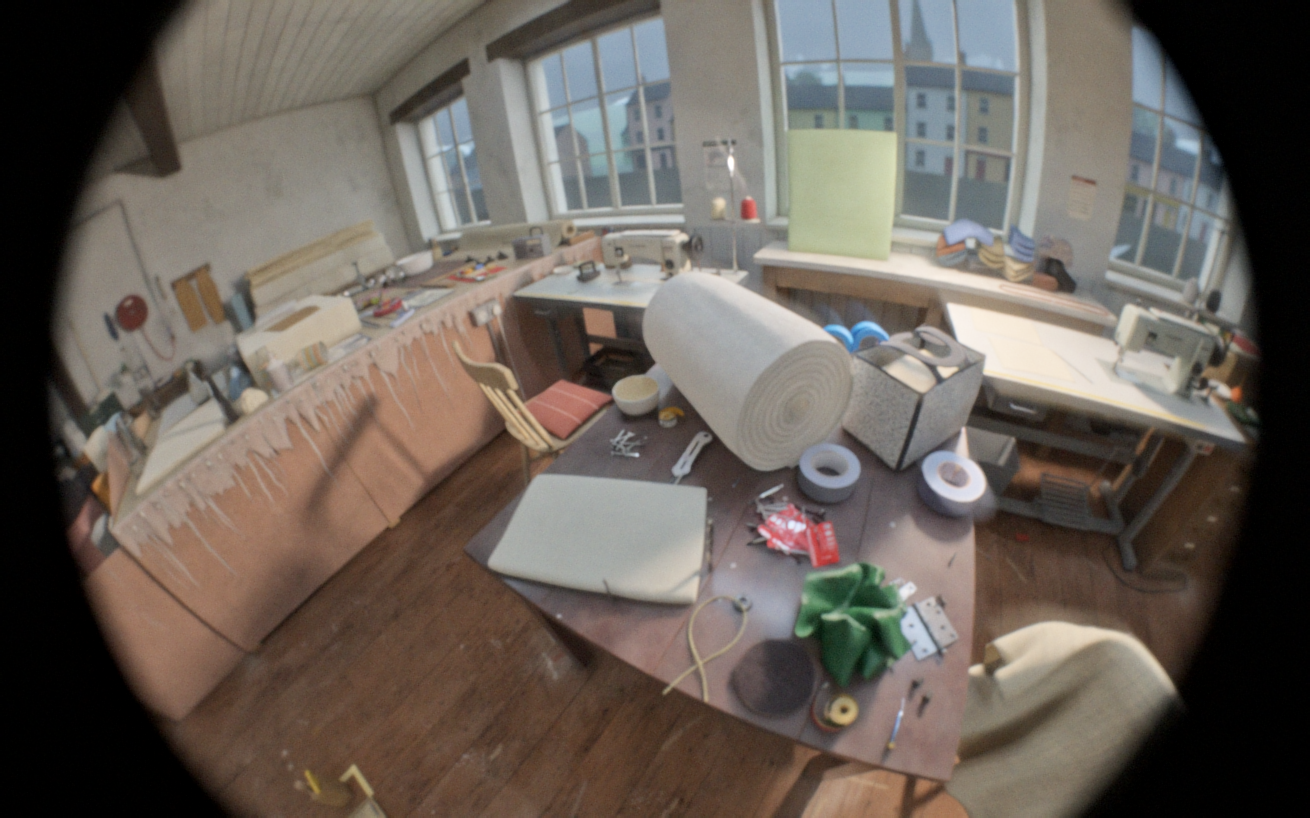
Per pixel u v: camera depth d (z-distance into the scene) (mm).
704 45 1713
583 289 1955
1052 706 308
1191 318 867
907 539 633
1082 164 1014
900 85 1530
